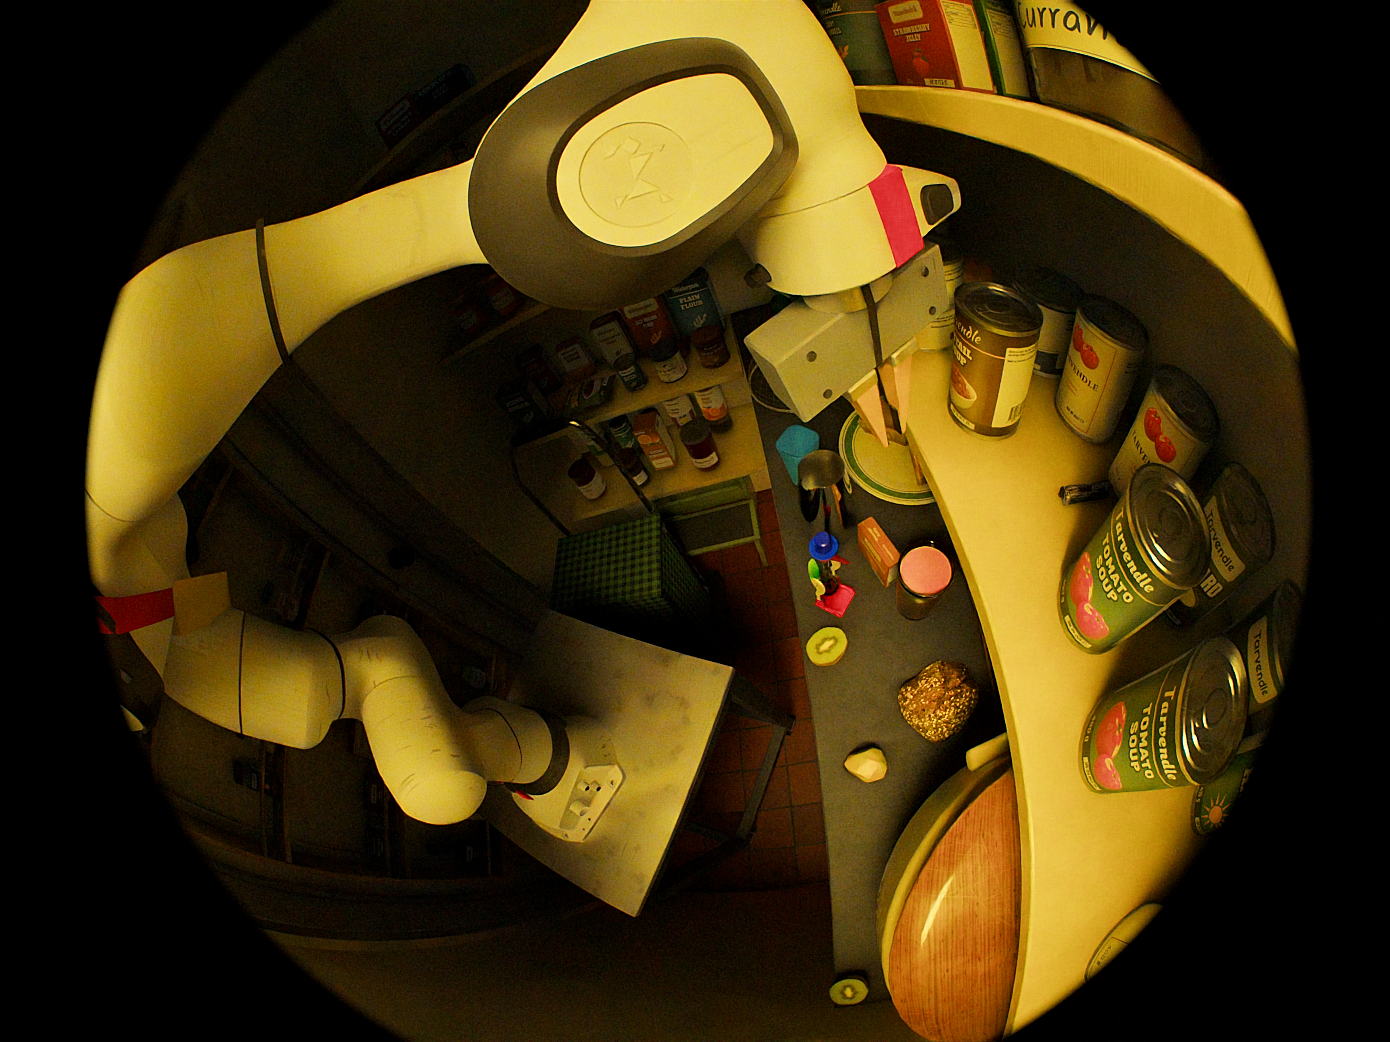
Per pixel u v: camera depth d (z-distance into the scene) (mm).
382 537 799
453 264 176
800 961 393
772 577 1607
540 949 422
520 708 454
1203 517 92
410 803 213
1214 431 104
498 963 313
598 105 69
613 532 1160
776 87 92
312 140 337
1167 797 71
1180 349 144
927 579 477
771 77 88
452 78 393
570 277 109
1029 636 202
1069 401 253
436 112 405
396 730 247
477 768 278
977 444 295
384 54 319
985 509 263
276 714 157
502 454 1112
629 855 446
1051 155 57
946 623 530
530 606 1170
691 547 1526
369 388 656
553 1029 154
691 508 1600
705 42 70
